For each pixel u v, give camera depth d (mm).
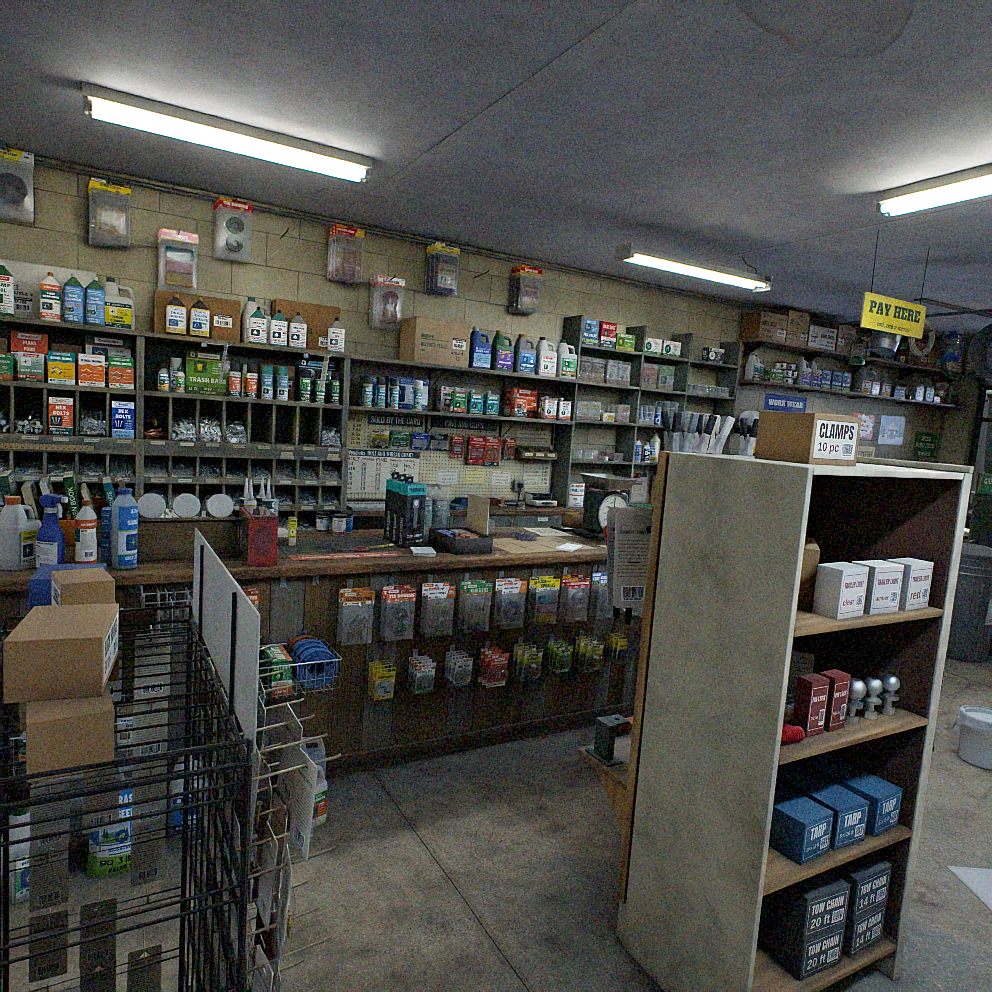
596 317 5751
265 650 2726
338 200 4200
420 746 3216
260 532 2711
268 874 1001
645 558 2197
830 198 3570
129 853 2323
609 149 3133
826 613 1803
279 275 4490
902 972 2148
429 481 5177
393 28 2271
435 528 3482
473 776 3115
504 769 3196
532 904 2323
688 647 1928
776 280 5512
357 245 4577
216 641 1125
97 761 818
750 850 1745
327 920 2187
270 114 3019
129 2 2238
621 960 2109
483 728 3391
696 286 5948
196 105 2984
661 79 2477
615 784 2265
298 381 4418
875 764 2150
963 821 3042
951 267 4763
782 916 1972
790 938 1949
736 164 3205
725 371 6415
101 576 1078
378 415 4912
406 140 3196
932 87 2410
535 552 3413
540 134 3022
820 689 1828
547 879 2454
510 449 5449
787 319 6496
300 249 4532
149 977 1485
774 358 6860
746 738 1756
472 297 5177
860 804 1952
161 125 2992
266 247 4429
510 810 2866
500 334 5011
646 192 3668
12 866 2153
